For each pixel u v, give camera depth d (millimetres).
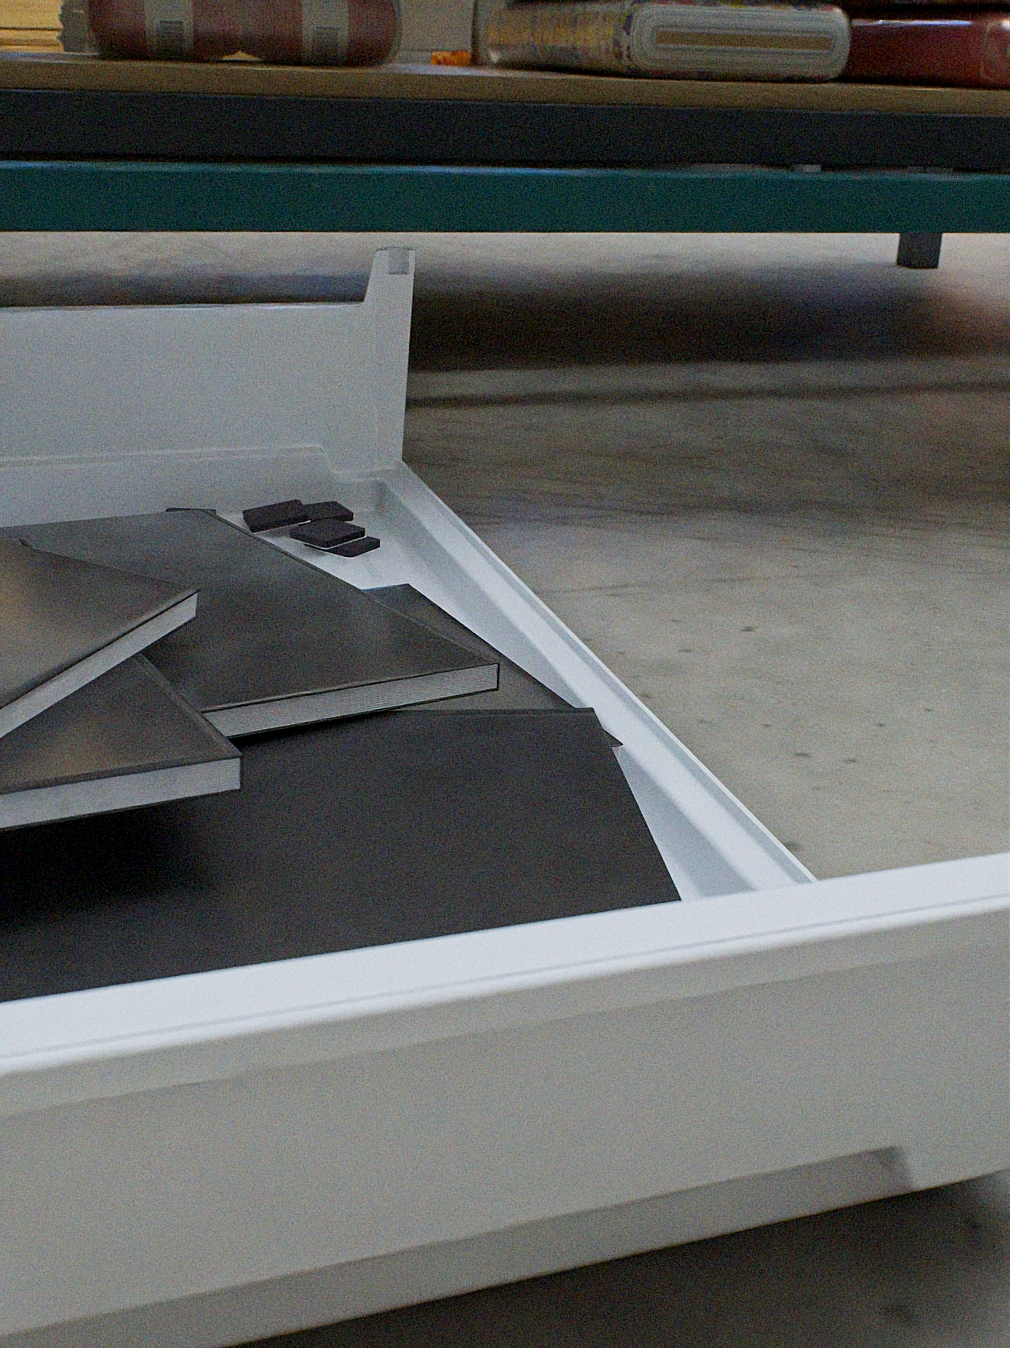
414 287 1591
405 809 401
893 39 1346
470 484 879
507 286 1620
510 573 650
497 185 1012
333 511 769
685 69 1190
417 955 234
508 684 536
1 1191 236
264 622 488
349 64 1223
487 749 432
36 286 1511
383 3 1198
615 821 405
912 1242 325
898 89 1207
